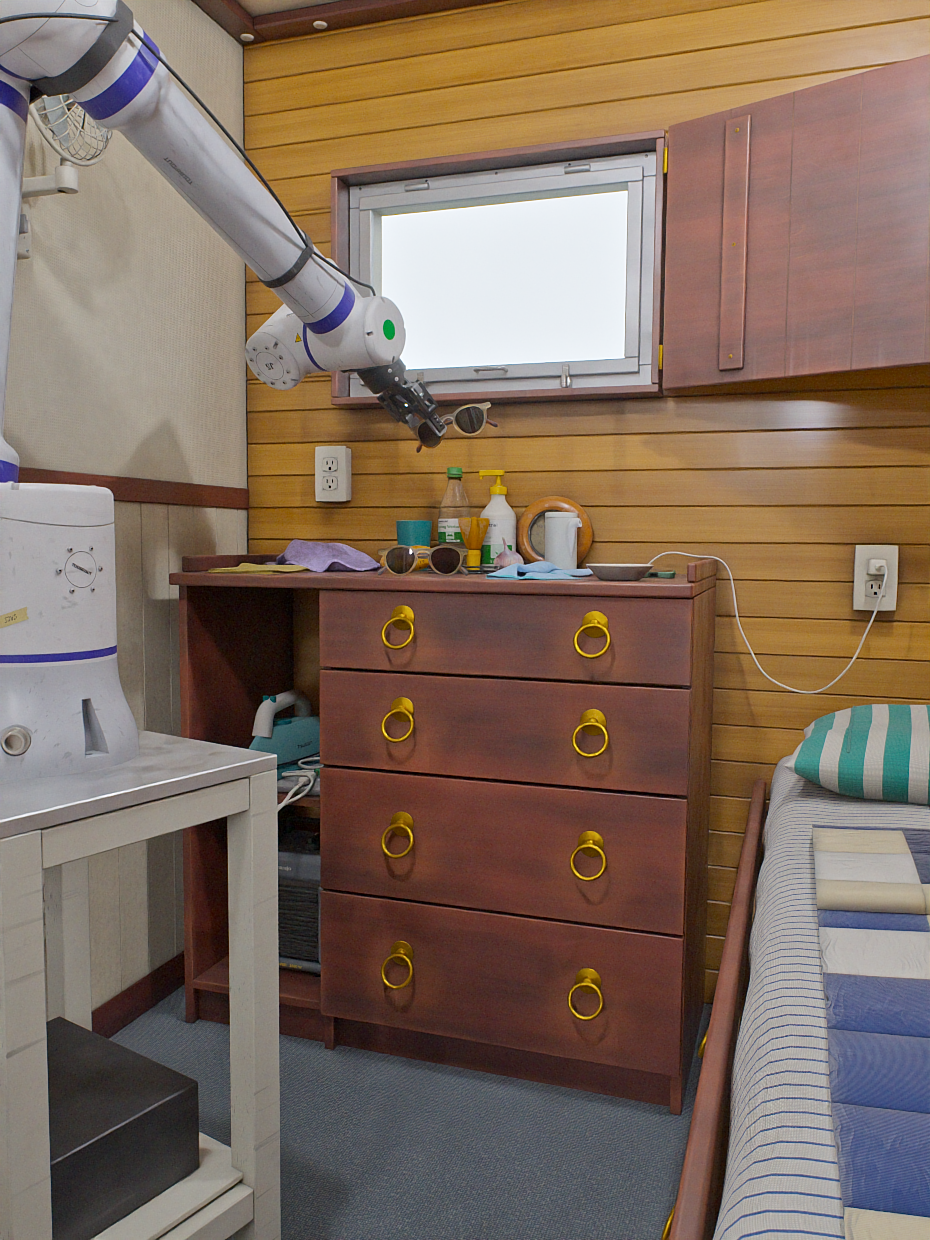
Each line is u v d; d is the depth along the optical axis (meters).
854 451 1.814
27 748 0.963
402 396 1.713
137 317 1.838
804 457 1.842
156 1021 1.889
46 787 0.928
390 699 1.676
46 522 0.969
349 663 1.695
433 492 2.081
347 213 2.078
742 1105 0.740
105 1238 0.990
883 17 1.746
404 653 1.661
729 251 1.730
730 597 1.904
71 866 1.269
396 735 1.677
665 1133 1.544
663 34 1.866
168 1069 1.116
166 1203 1.043
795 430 1.846
